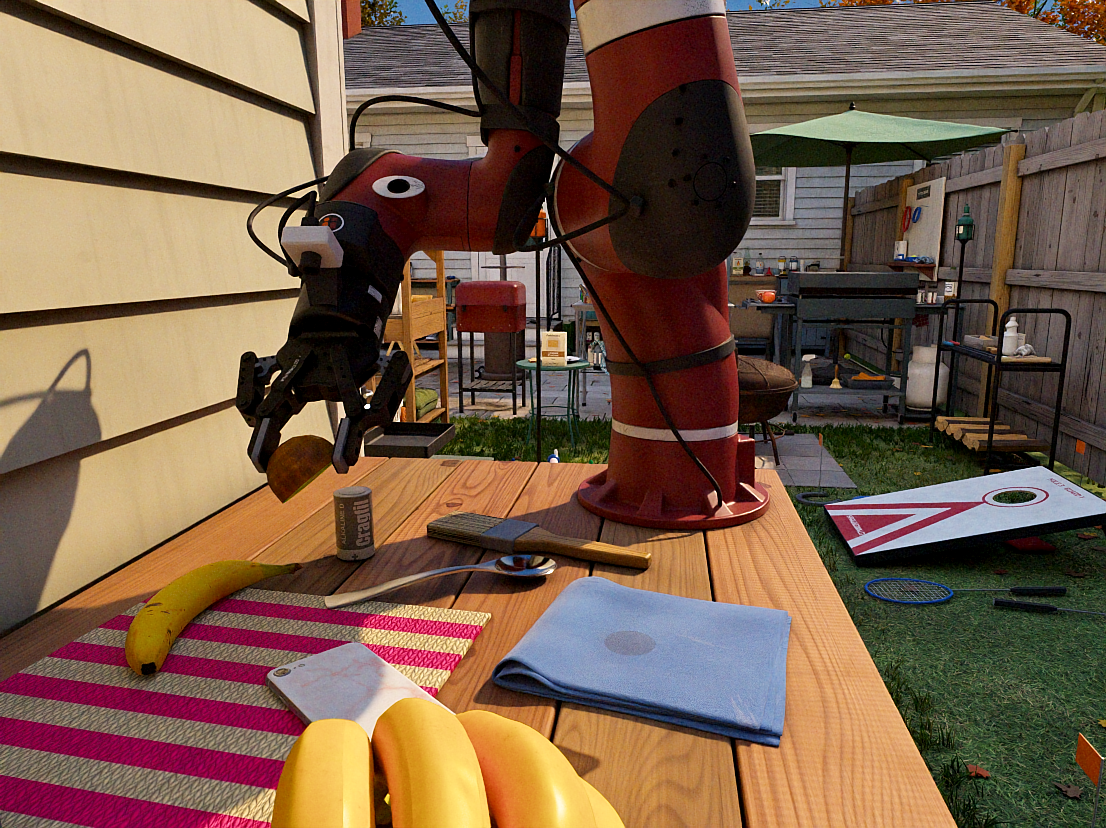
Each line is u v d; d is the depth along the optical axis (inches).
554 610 22.44
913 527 118.80
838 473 162.36
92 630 22.14
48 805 15.07
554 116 28.76
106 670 19.99
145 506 28.94
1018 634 93.98
